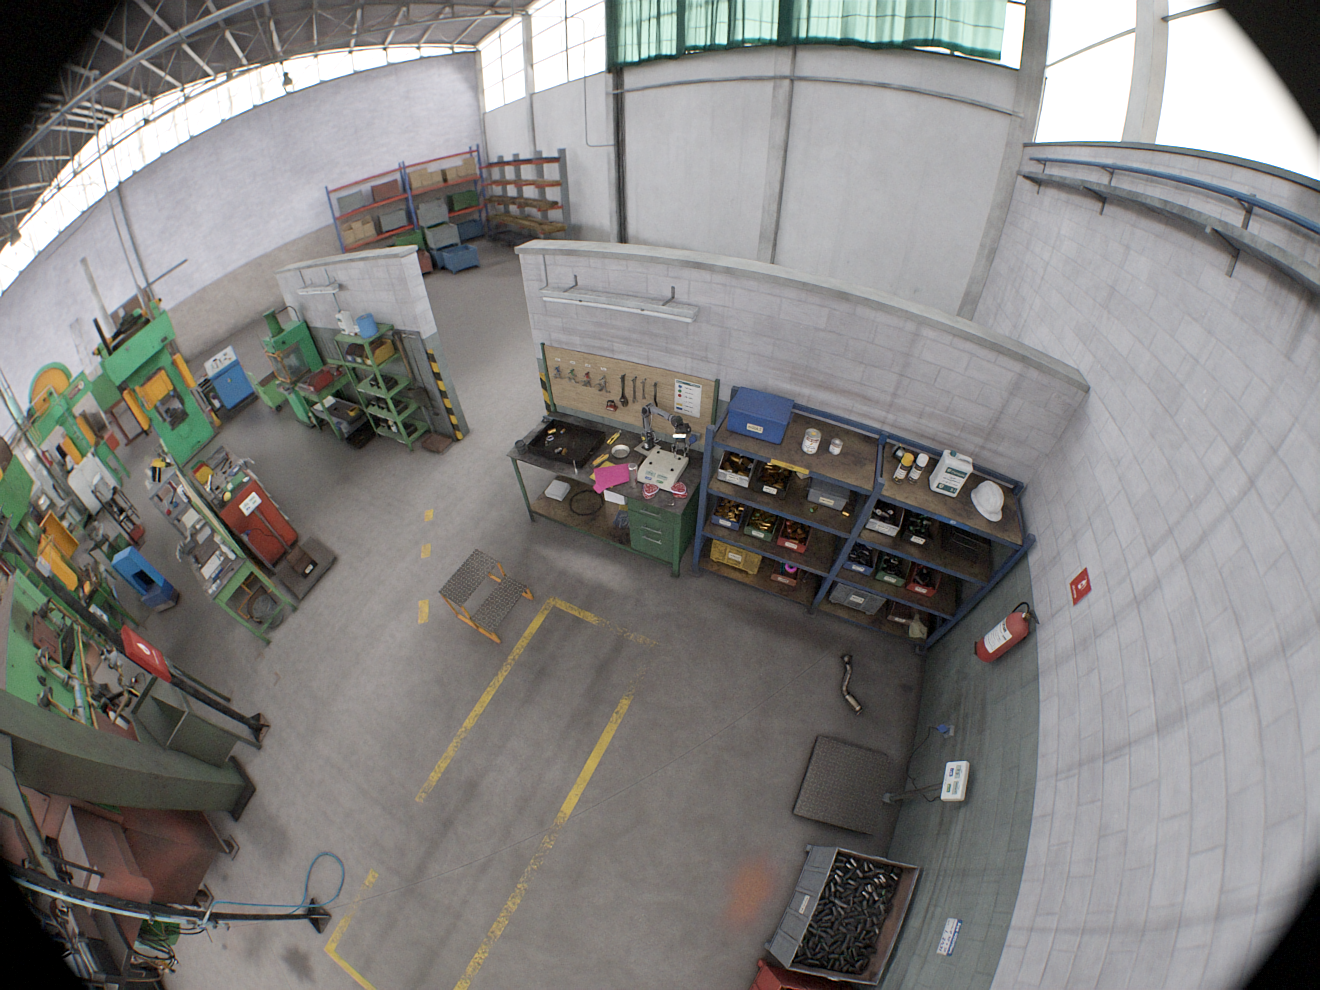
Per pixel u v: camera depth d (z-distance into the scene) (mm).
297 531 3989
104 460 3997
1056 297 2146
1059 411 1918
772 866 2187
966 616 2726
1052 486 2004
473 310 8012
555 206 9368
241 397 5857
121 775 796
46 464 2465
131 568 2489
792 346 2539
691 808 2484
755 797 2525
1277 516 395
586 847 2280
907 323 2098
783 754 2727
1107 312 1504
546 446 3517
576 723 2880
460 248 10447
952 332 1981
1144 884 409
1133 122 787
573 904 2001
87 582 2040
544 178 9765
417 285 3568
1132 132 837
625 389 3342
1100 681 1138
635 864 2215
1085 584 1462
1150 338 1128
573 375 3413
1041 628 1738
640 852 2273
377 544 3914
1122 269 1304
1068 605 1561
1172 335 958
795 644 3320
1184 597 796
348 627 3261
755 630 3411
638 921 1943
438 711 2853
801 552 3157
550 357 3415
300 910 1528
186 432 4853
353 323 3749
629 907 2009
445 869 2057
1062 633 1537
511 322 7433
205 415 5680
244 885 1474
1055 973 461
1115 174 1154
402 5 4333
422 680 3011
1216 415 712
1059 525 1840
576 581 3710
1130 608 1096
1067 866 787
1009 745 1594
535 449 3414
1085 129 1430
